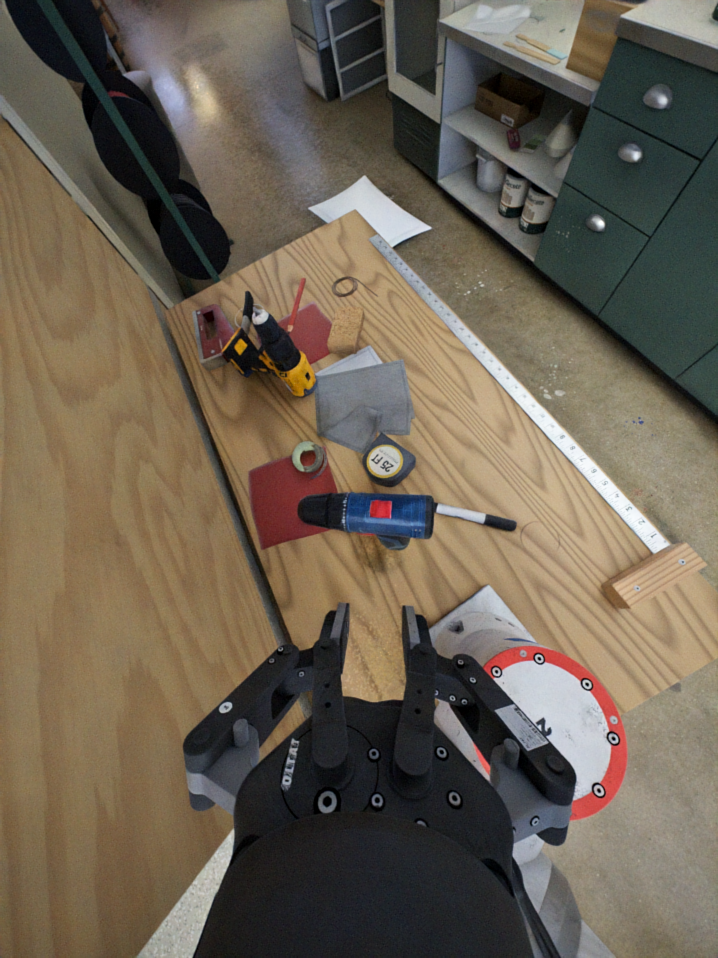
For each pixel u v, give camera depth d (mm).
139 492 384
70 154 1406
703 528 1244
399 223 1994
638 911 939
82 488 306
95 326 496
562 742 240
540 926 199
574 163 1285
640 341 1405
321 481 594
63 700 202
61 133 1446
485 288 1823
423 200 2168
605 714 241
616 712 241
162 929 416
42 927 147
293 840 65
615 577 460
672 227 1112
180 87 3469
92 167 1665
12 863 149
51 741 186
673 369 1341
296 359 579
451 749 107
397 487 567
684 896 934
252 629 463
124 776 212
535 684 255
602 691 246
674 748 1046
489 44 1324
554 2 1350
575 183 1319
